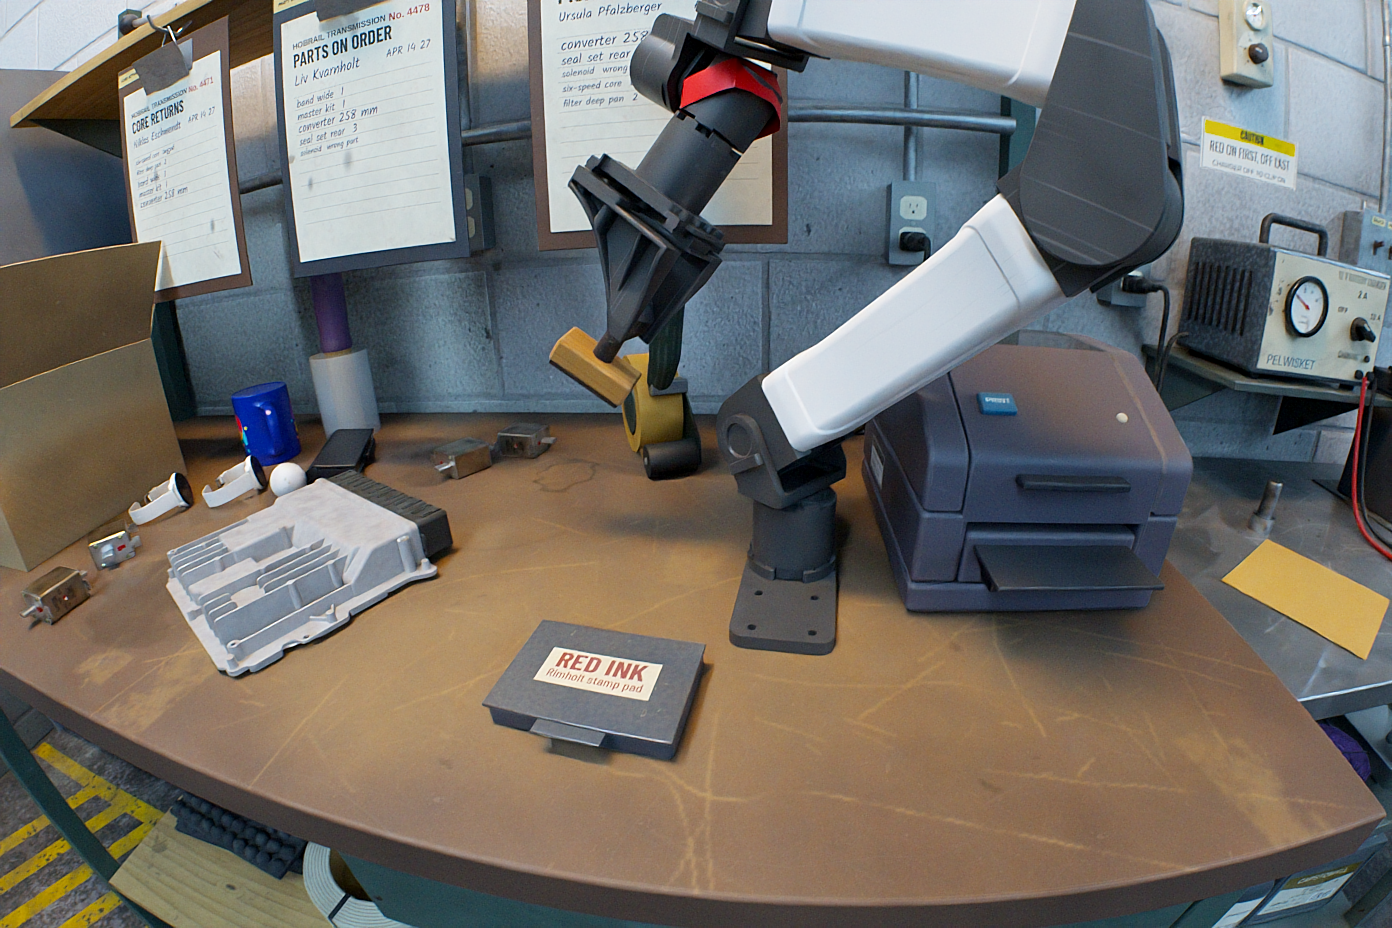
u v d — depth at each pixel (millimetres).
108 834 910
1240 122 575
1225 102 570
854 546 491
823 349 349
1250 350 533
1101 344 427
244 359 926
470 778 276
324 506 487
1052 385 377
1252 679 291
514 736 305
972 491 352
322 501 497
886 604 412
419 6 432
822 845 239
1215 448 765
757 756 292
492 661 364
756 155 460
